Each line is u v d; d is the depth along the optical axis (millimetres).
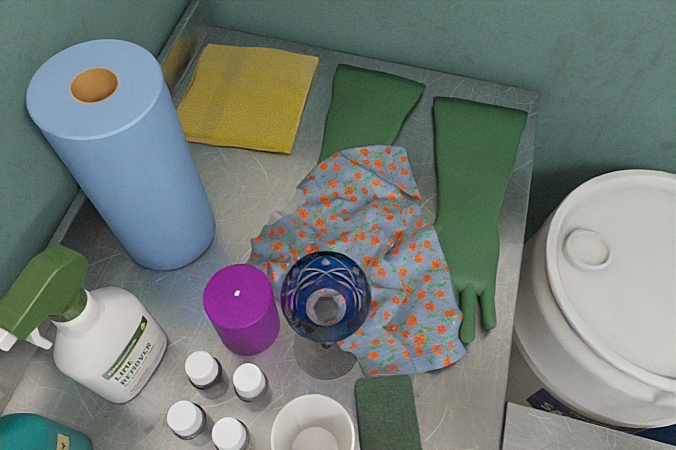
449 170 792
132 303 575
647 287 844
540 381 961
